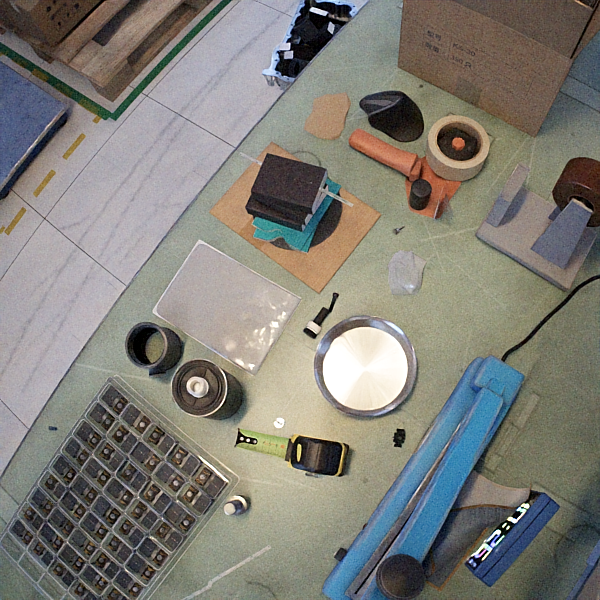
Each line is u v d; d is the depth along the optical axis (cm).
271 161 85.2
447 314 87.9
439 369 85.2
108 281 175.4
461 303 88.4
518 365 85.2
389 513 72.3
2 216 183.4
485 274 89.9
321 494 79.3
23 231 181.4
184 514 77.7
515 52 81.8
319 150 97.1
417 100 100.4
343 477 80.1
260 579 75.0
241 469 80.4
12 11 180.6
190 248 91.5
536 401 83.4
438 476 62.2
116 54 188.5
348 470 80.4
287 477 80.1
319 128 97.7
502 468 80.2
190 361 73.7
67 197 185.4
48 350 167.8
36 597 72.0
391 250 91.3
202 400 72.1
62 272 176.4
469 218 93.0
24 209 184.1
